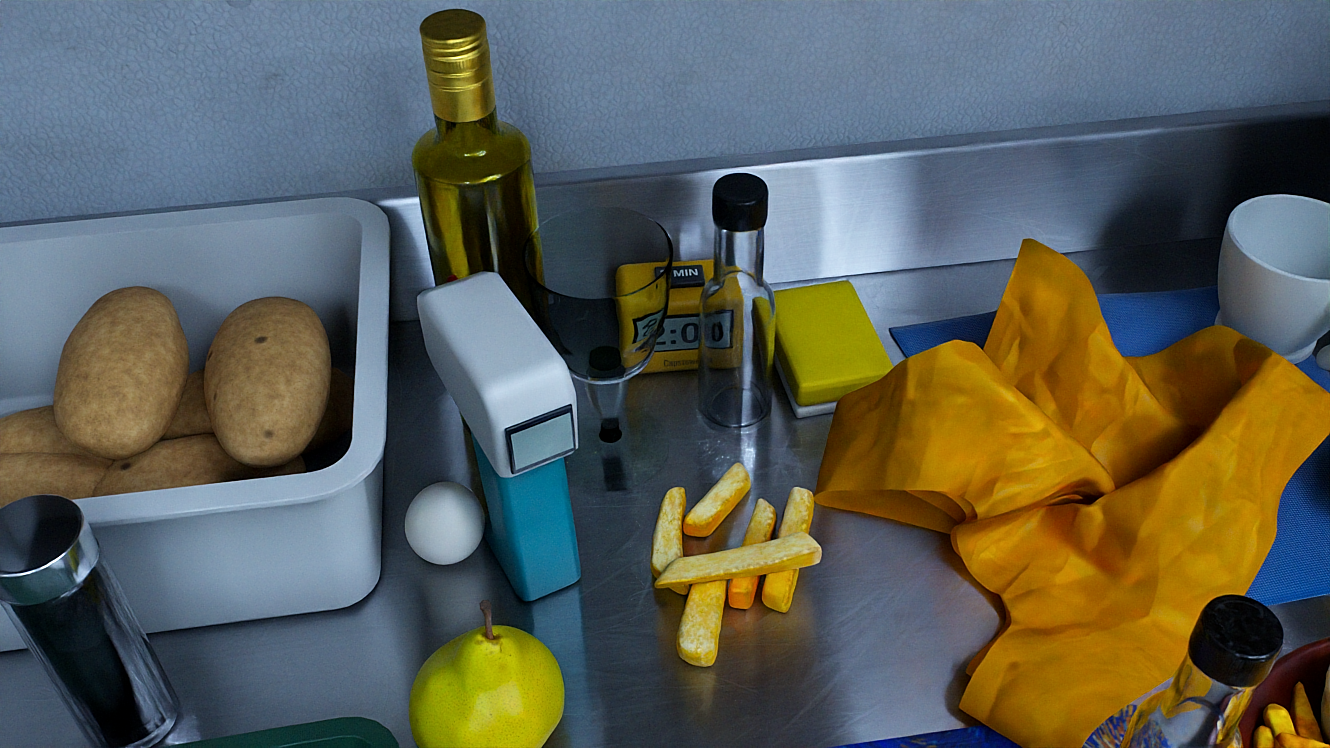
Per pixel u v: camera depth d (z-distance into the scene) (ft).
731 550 2.240
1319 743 1.953
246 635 2.249
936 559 2.363
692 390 2.687
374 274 2.347
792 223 2.822
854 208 2.820
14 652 2.226
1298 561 2.347
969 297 2.900
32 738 2.105
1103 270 2.966
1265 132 2.851
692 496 2.476
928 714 2.129
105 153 2.602
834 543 2.391
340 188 2.743
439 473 2.522
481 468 2.178
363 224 2.456
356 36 2.512
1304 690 2.083
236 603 2.210
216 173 2.672
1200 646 1.589
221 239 2.487
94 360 2.214
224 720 2.128
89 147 2.587
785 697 2.154
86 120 2.546
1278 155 2.903
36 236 2.434
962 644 2.228
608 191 2.688
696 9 2.584
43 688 2.173
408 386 2.700
